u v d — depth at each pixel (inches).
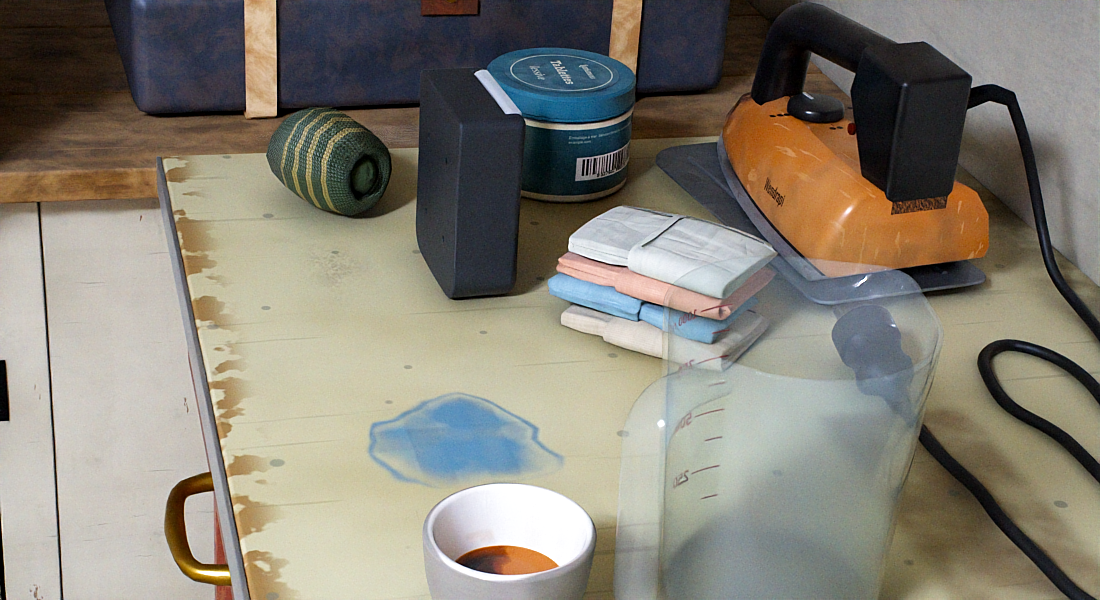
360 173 47.47
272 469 37.70
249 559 34.94
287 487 37.16
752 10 68.60
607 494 37.66
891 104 43.80
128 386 56.31
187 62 54.82
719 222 49.82
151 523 58.63
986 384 42.52
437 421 39.72
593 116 49.27
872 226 44.70
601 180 50.33
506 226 43.89
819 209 45.42
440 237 44.84
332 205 47.81
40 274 53.95
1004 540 37.17
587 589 34.76
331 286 45.03
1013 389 42.67
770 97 49.94
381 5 55.71
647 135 57.16
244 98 55.79
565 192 50.07
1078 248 48.81
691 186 50.79
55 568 58.40
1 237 53.17
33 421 55.97
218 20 54.52
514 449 38.91
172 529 41.49
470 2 56.29
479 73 45.20
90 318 55.02
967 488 38.47
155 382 56.48
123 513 58.22
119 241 54.17
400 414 39.92
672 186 51.76
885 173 44.38
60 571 58.72
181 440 57.58
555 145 49.45
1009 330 45.28
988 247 49.46
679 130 57.69
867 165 45.05
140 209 53.89
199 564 40.40
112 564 58.94
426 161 45.47
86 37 61.36
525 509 33.63
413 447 38.73
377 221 48.48
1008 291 47.18
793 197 46.54
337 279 45.38
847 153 46.56
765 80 49.81
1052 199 49.90
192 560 40.51
